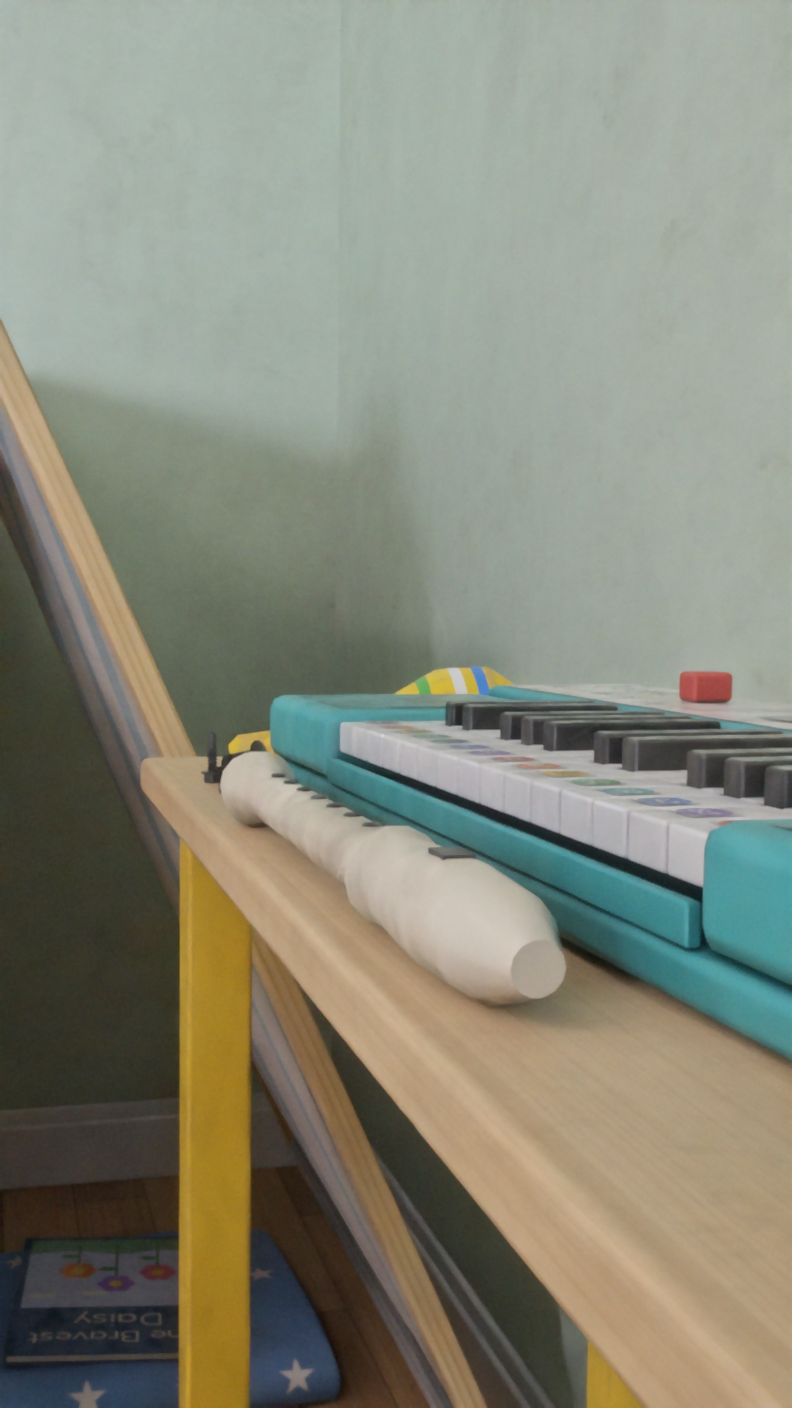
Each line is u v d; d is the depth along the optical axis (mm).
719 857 306
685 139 951
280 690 1895
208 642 1869
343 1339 1477
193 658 1866
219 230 1840
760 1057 299
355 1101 1818
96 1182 1867
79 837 1845
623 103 1043
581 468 1120
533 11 1211
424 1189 1533
